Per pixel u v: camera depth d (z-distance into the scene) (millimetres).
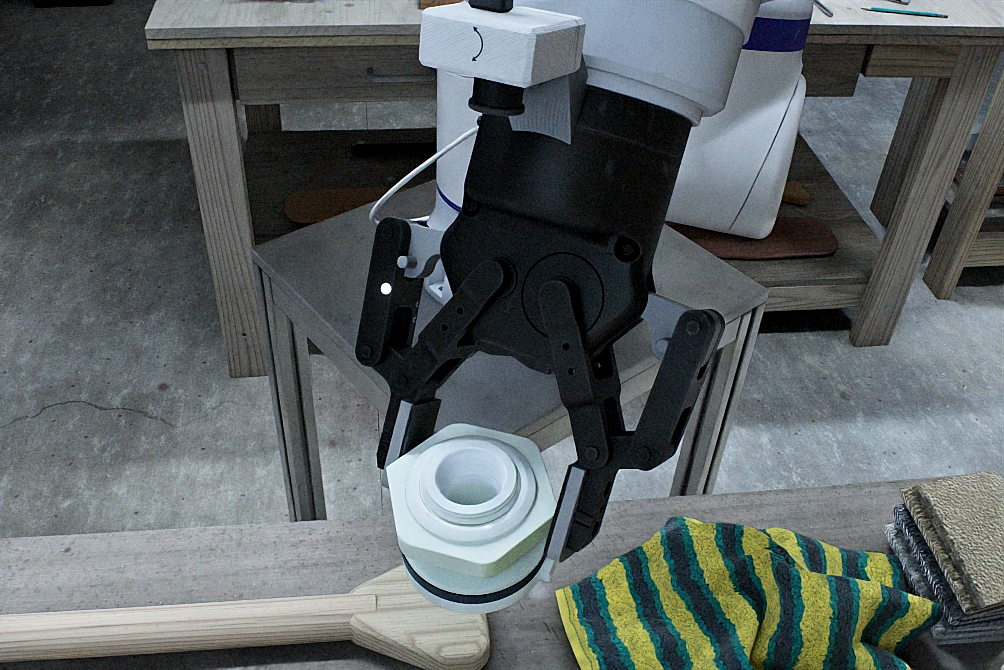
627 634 618
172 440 1969
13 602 636
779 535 670
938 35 1730
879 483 752
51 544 674
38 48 3375
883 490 747
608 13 303
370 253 1081
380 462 388
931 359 2270
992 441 2067
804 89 842
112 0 3691
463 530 350
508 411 899
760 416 2098
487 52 263
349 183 2416
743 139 824
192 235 2527
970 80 1854
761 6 781
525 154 325
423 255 379
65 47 3387
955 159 1972
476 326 364
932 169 1982
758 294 1054
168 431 1987
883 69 1817
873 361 2255
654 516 718
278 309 1105
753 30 789
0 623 590
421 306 1013
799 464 1993
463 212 365
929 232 2090
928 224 2075
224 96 1696
